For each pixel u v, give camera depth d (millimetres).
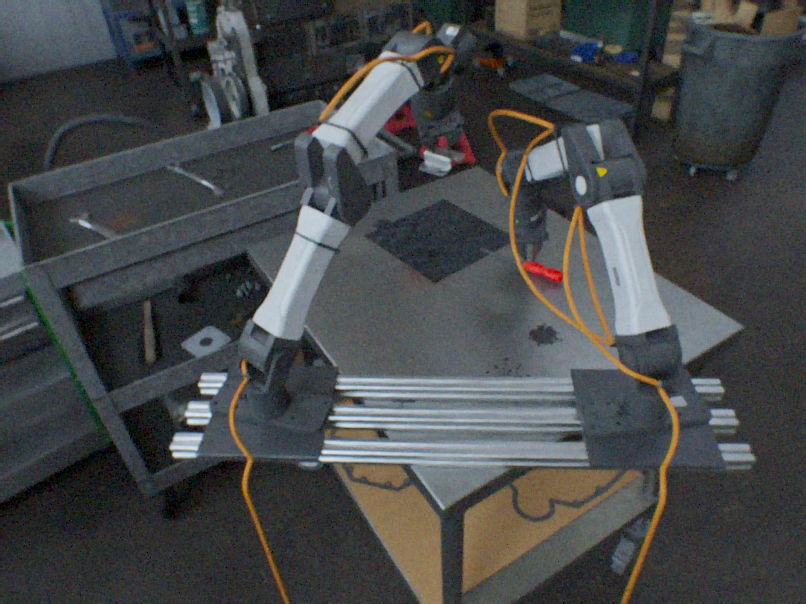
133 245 1359
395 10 3157
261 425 971
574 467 912
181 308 1896
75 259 1305
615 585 1619
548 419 957
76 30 5603
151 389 1583
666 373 908
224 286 1976
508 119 4148
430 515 1482
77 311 1859
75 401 2159
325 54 3089
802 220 2979
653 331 889
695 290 2590
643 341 860
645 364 860
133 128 4393
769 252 2780
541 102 4347
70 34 5594
